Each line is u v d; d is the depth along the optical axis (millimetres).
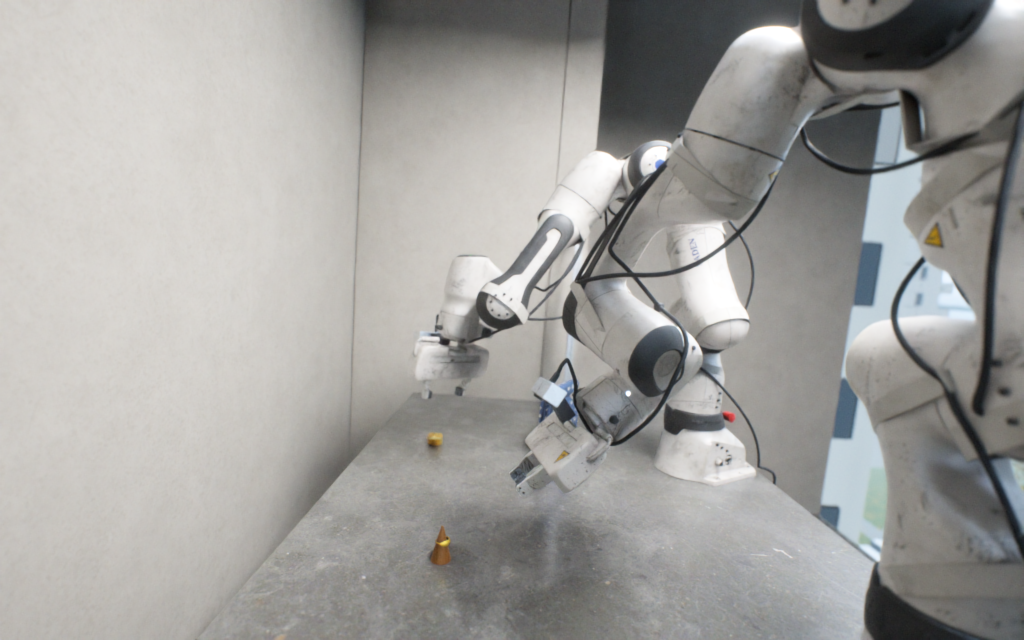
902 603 393
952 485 387
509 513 769
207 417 796
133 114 599
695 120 482
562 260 1535
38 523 510
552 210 915
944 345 385
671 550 692
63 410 531
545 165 1500
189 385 744
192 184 718
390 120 1473
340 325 1427
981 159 338
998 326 331
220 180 786
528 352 1566
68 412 537
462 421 1233
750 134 448
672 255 962
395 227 1510
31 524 502
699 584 615
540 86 1472
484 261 970
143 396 648
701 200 487
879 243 9139
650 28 2065
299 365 1152
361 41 1422
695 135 478
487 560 636
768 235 2180
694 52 2081
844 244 2193
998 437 336
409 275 1528
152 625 697
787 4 2067
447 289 973
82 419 556
